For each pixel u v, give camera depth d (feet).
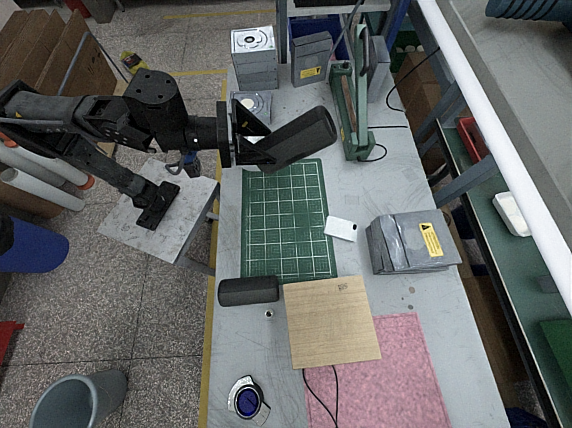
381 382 1.878
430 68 3.657
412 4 3.299
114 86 6.436
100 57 5.781
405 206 2.480
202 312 4.391
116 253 4.885
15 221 4.020
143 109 0.992
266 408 1.804
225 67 7.040
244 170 2.703
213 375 1.939
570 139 0.728
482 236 2.323
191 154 1.384
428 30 3.062
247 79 3.030
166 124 1.070
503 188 2.494
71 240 5.025
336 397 1.841
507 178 0.982
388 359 1.938
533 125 0.753
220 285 1.999
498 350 2.969
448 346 1.972
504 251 2.235
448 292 2.137
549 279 2.020
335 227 2.357
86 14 8.177
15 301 4.566
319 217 2.450
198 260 4.778
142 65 6.741
